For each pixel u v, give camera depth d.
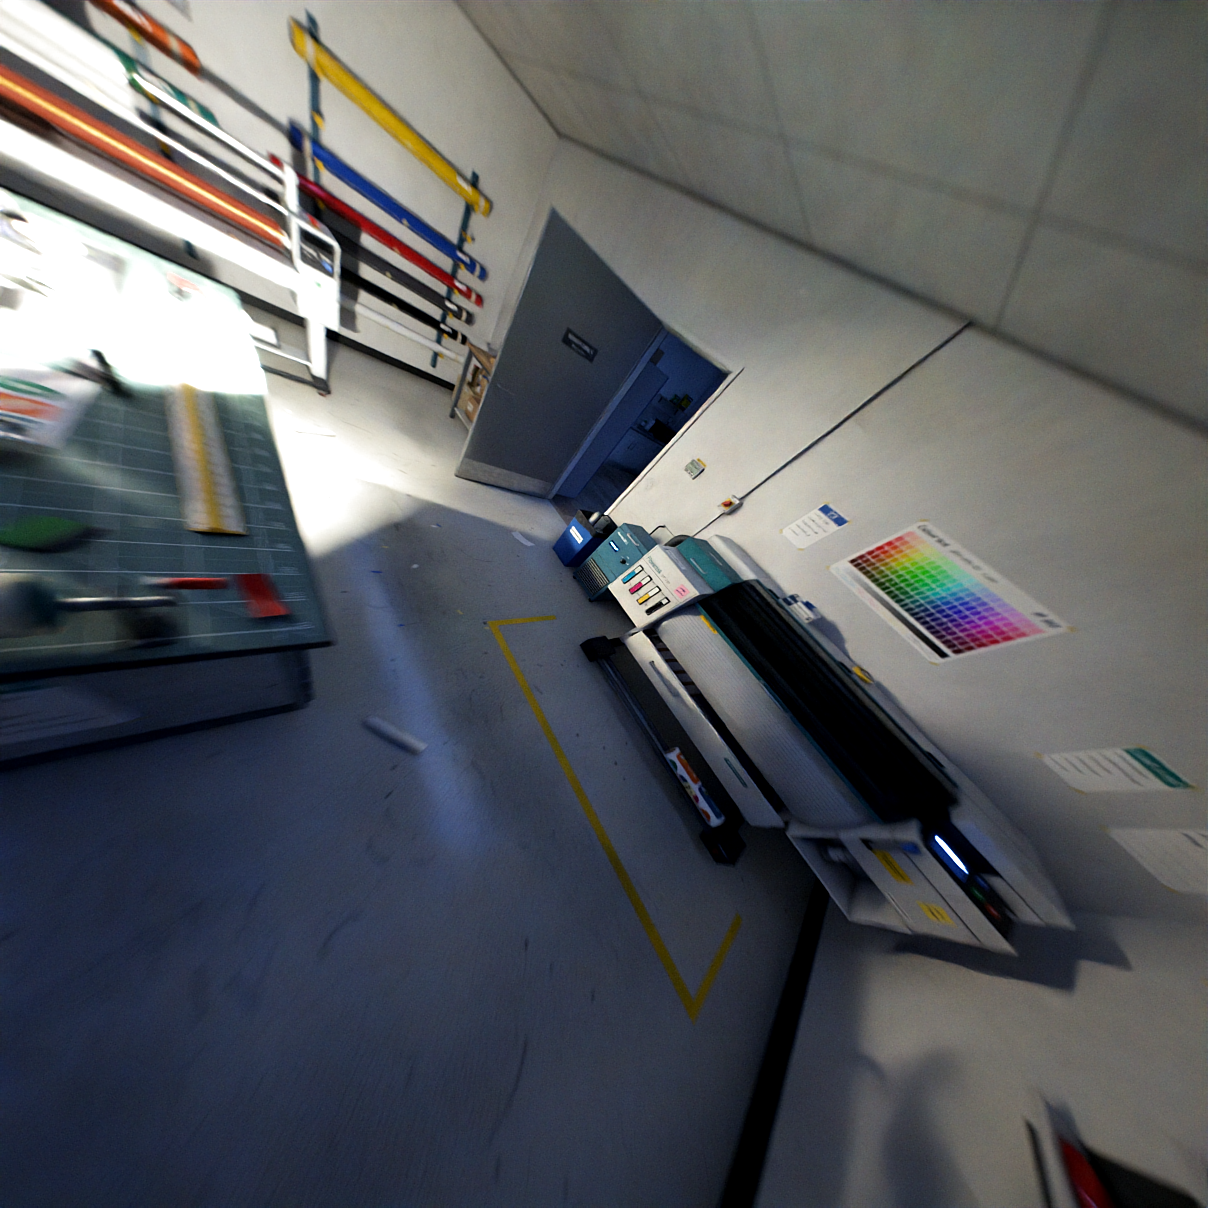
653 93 1.506
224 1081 0.719
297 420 2.219
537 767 1.560
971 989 1.254
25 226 0.989
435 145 2.457
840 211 1.323
